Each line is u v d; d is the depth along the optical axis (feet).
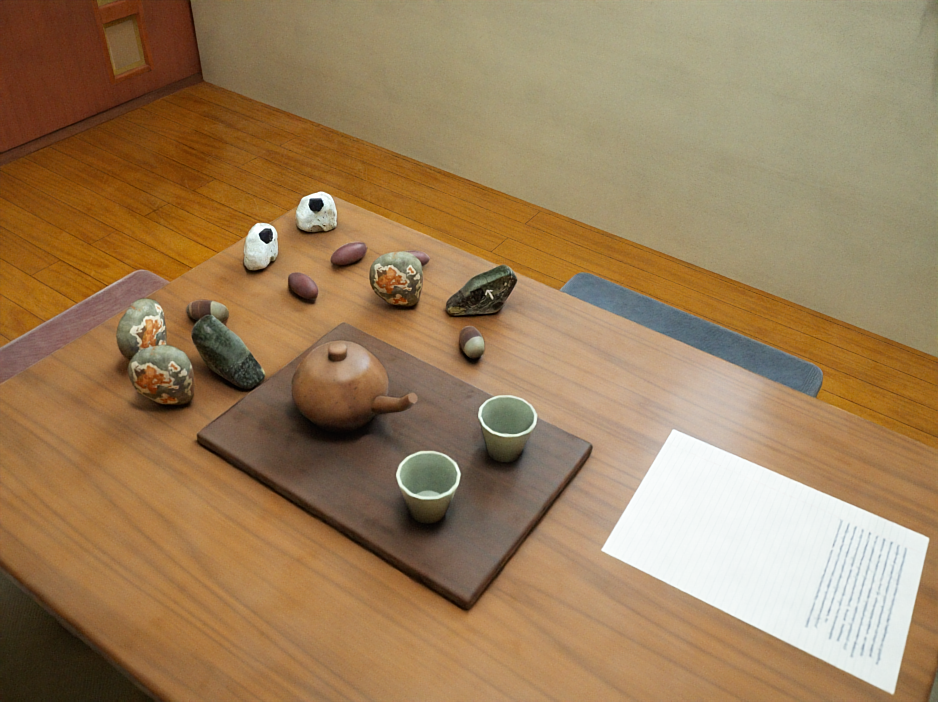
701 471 3.176
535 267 6.237
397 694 2.462
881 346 5.708
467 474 3.048
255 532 2.877
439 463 2.889
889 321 5.707
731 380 3.577
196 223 6.490
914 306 5.552
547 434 3.217
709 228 6.118
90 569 2.736
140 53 7.993
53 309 5.624
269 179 7.045
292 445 3.117
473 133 6.890
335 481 2.996
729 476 3.163
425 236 4.315
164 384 3.184
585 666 2.555
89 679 3.661
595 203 6.572
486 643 2.600
